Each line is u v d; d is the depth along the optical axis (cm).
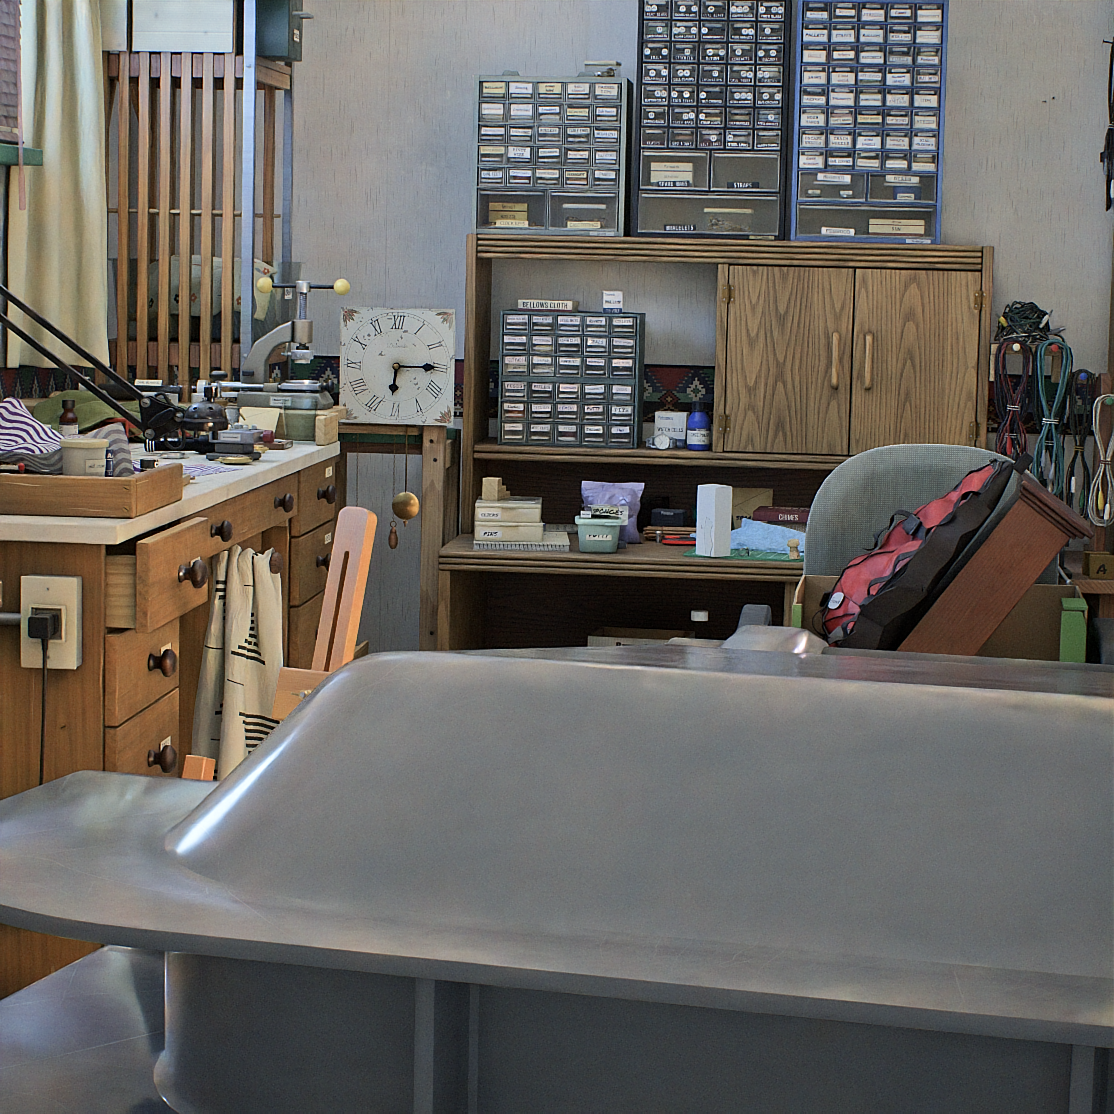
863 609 406.7
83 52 503.3
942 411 548.3
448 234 584.2
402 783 58.7
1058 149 569.4
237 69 514.9
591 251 551.7
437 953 53.4
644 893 55.7
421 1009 54.5
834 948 54.0
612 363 564.2
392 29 580.6
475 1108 56.6
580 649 86.7
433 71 580.7
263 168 554.2
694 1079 55.1
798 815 56.1
